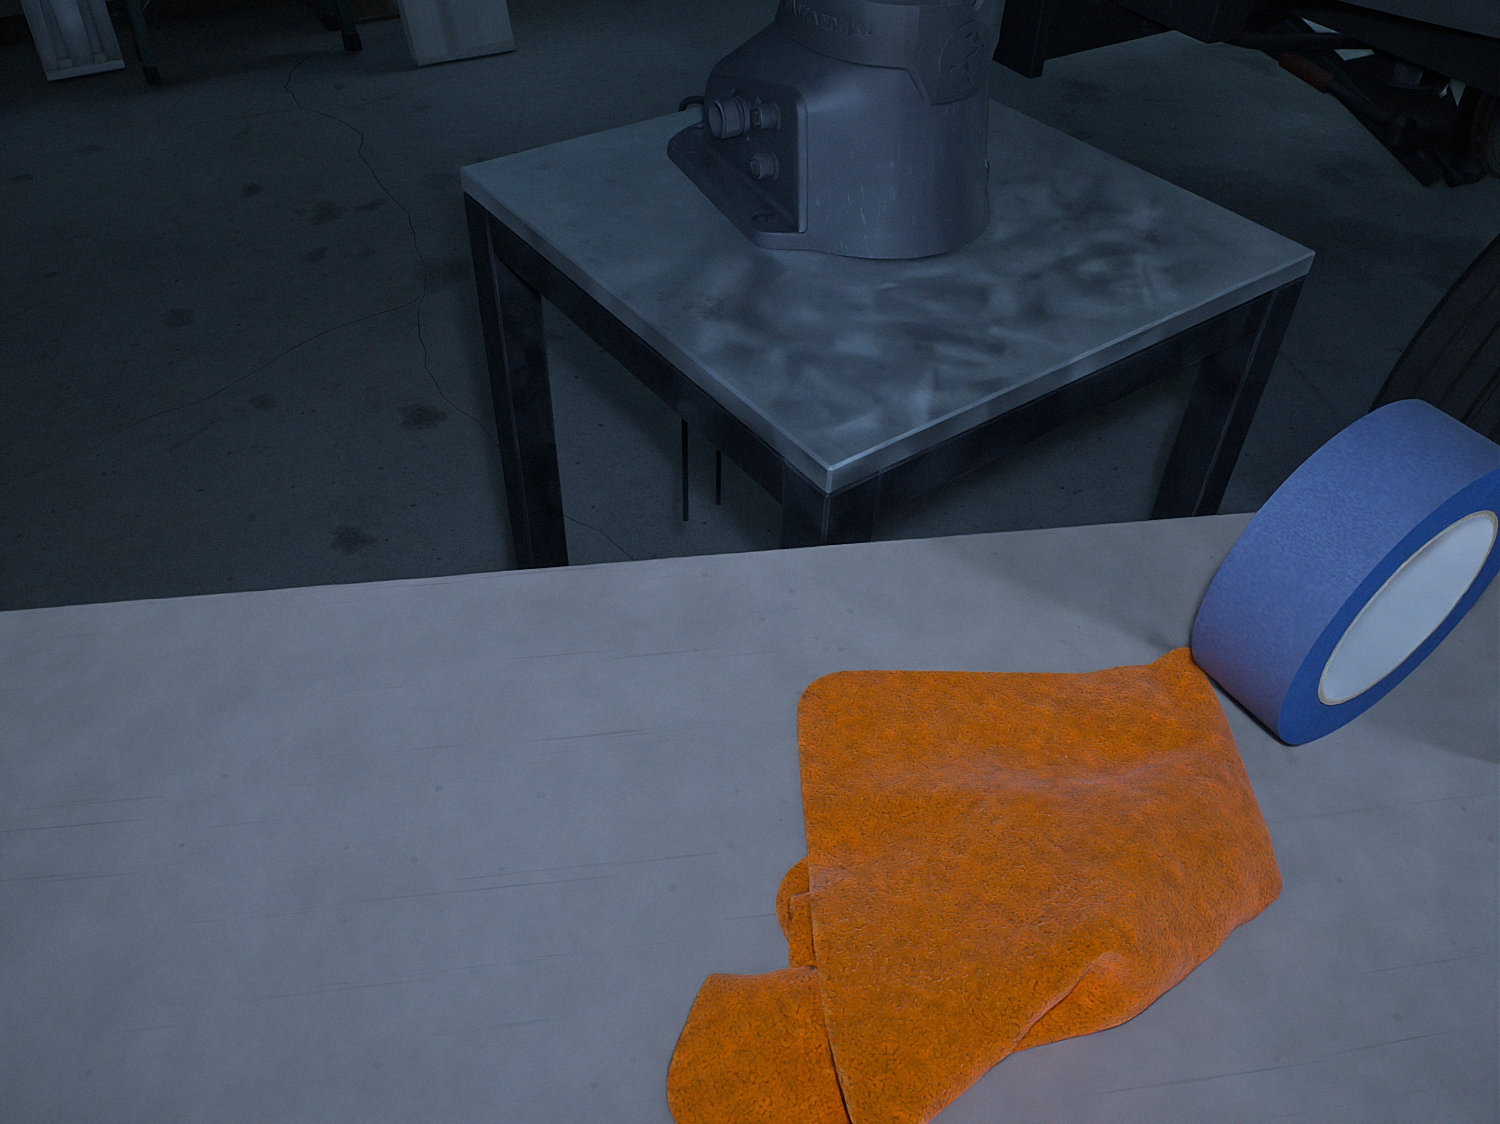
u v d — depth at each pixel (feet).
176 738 1.318
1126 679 1.387
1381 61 6.088
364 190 8.170
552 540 3.126
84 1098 1.018
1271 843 1.217
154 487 5.715
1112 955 1.024
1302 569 1.148
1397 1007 1.115
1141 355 2.120
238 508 5.615
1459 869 1.233
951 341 2.008
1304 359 6.866
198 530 5.490
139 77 9.682
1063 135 2.684
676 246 2.233
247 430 6.076
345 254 7.484
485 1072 1.050
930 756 1.318
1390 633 1.364
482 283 2.621
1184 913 1.092
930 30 1.967
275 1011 1.085
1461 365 3.999
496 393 2.831
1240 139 9.280
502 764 1.306
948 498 5.812
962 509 5.752
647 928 1.161
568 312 2.309
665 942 1.151
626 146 2.569
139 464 5.846
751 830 1.250
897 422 1.828
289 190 8.149
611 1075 1.051
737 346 1.978
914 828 1.221
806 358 1.956
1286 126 9.521
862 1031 1.014
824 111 2.079
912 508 5.747
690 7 11.276
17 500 5.617
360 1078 1.042
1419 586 1.354
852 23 1.974
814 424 1.818
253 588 5.214
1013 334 2.031
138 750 1.304
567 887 1.193
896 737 1.340
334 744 1.319
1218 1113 1.037
